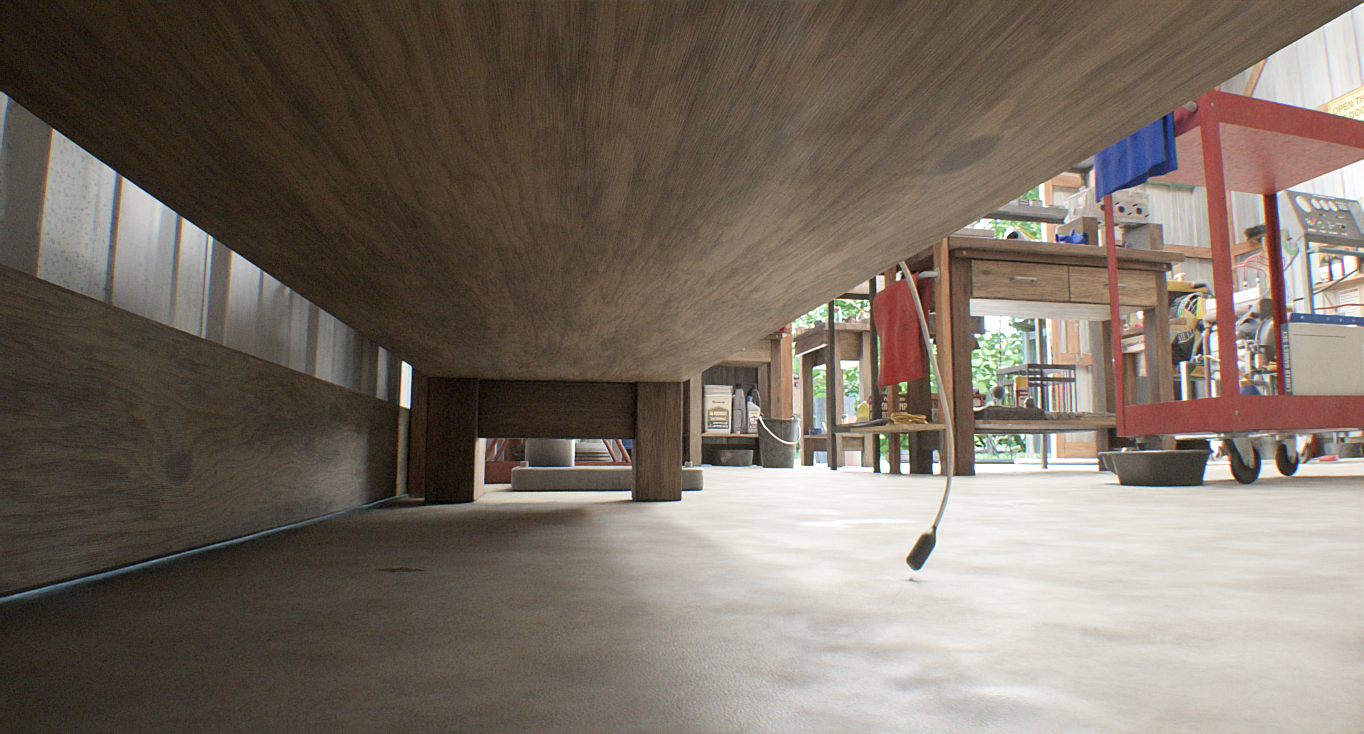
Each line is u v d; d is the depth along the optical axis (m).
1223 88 7.354
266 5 0.229
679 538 0.802
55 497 0.397
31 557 0.373
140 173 0.366
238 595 0.442
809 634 0.374
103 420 0.449
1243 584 0.470
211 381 0.612
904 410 3.957
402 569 0.567
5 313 0.352
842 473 3.707
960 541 0.777
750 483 2.349
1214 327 4.838
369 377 1.334
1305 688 0.252
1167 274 7.215
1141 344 6.595
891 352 3.570
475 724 0.244
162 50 0.251
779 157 0.354
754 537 0.815
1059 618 0.400
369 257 0.537
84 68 0.259
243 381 0.681
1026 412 3.461
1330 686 0.251
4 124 0.414
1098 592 0.471
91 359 0.434
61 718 0.217
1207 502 1.263
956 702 0.267
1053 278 3.484
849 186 0.392
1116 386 2.310
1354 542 0.633
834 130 0.324
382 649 0.335
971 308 3.648
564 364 1.176
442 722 0.245
